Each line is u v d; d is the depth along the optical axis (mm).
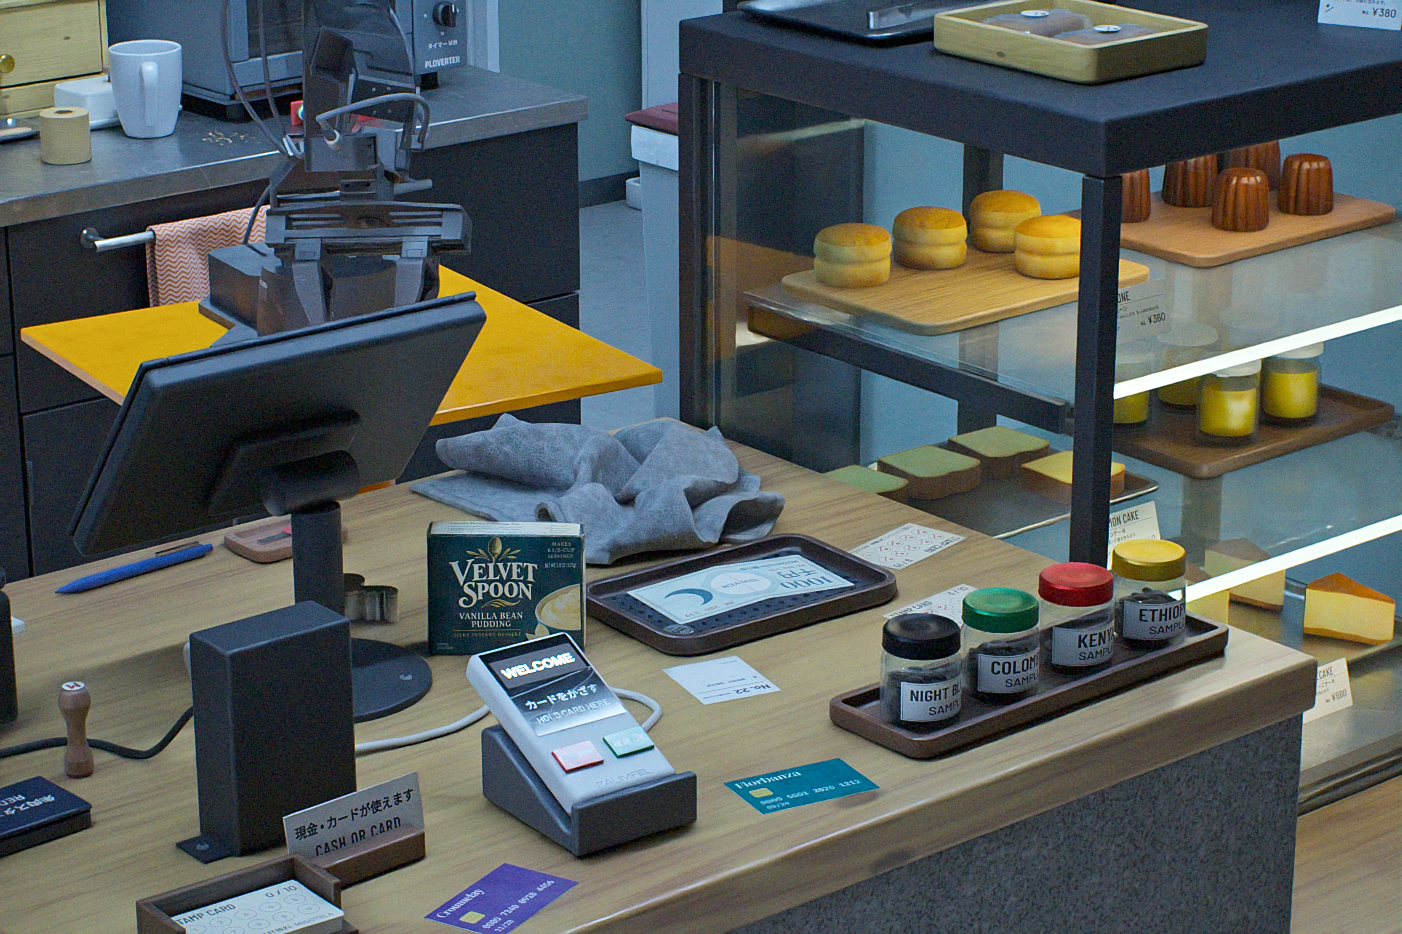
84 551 2238
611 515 2571
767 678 2298
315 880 1942
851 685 2286
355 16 2556
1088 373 2458
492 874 2003
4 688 2196
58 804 2062
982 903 2180
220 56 3909
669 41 7009
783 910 2043
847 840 2063
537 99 4053
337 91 2877
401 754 2175
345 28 2534
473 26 6941
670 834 2058
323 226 2495
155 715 2237
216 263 3074
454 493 2652
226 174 3760
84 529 2229
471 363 2939
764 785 2126
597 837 2024
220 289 3077
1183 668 2313
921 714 2185
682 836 2055
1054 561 2517
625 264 6748
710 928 2004
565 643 2125
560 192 4104
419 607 2428
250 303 3024
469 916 1949
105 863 2019
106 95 3903
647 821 2044
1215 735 2277
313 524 2233
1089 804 2226
